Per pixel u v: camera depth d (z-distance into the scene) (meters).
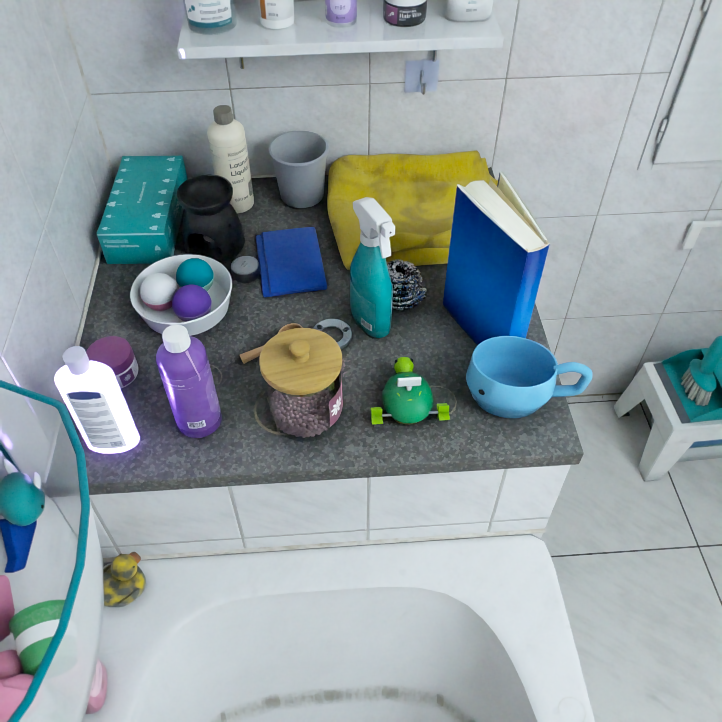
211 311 1.202
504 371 1.108
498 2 1.229
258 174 1.453
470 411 1.074
